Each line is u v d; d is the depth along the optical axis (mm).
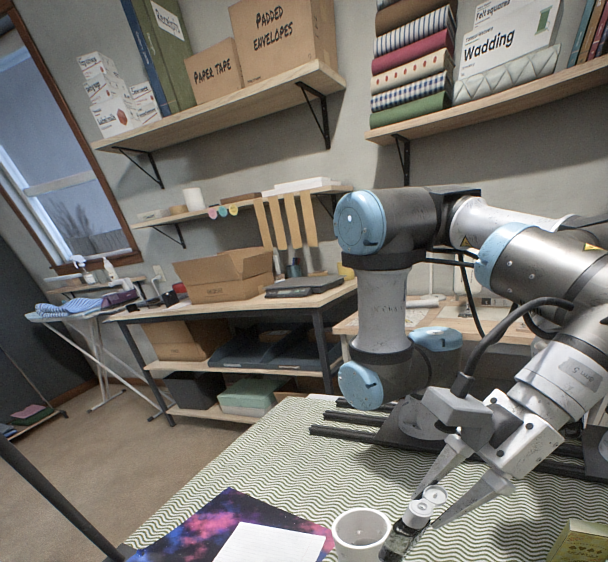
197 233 1803
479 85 948
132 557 515
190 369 1846
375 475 628
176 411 2208
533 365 249
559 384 233
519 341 1084
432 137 1184
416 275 1578
